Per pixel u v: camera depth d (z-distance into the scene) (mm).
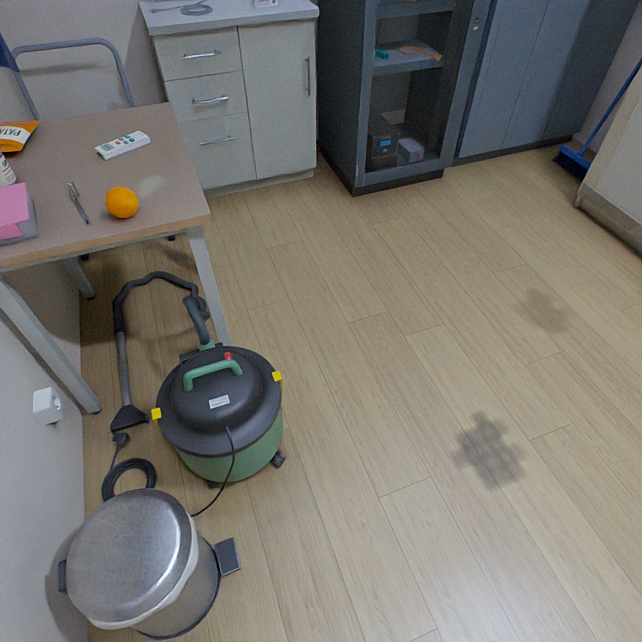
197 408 1161
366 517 1358
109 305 1929
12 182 1192
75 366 1658
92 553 934
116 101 2200
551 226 2303
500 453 1494
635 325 1865
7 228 1009
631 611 1202
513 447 1508
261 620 1186
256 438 1195
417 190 2515
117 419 1533
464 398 1632
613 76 2559
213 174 2307
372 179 2373
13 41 1897
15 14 1838
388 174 2388
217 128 2144
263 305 1932
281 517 1357
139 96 2221
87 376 1689
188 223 1122
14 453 1061
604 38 2359
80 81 2086
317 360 1742
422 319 1883
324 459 1478
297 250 2172
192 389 1196
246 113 2143
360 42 1871
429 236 2246
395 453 1493
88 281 1910
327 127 2512
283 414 1587
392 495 1402
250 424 1207
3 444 1025
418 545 1307
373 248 2184
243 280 2034
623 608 1206
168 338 1811
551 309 1923
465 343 1799
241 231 2267
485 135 2541
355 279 2040
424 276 2055
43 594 1012
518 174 2628
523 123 2579
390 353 1765
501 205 2423
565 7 2148
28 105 1934
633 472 1453
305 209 2393
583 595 1226
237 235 2246
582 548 1303
